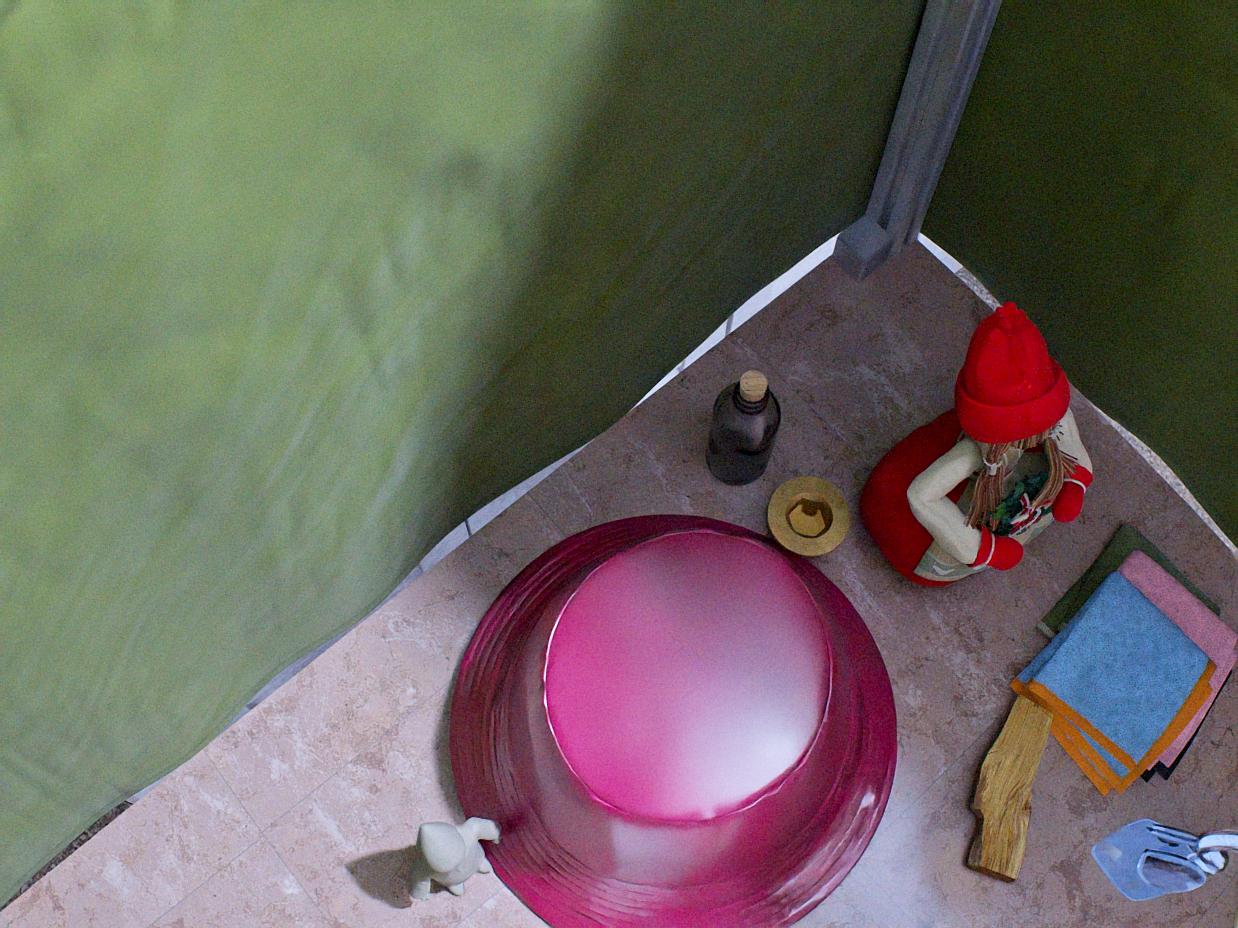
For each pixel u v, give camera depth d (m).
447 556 0.729
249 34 0.333
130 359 0.395
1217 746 0.676
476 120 0.440
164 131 0.332
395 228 0.462
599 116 0.488
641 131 0.522
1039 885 0.647
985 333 0.576
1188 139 0.559
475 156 0.458
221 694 0.655
